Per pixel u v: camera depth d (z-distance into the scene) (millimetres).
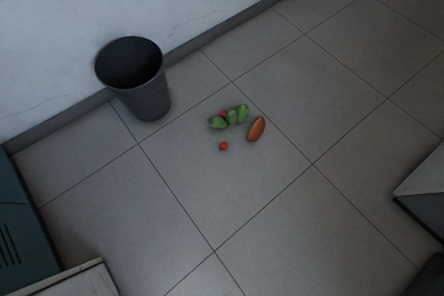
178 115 971
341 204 836
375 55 1123
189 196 838
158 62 840
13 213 654
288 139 936
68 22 646
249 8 1132
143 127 946
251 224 803
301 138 939
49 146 906
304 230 798
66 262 747
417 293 698
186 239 780
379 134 952
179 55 1065
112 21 726
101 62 749
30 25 596
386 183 870
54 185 845
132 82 947
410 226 811
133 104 787
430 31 1189
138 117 933
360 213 824
